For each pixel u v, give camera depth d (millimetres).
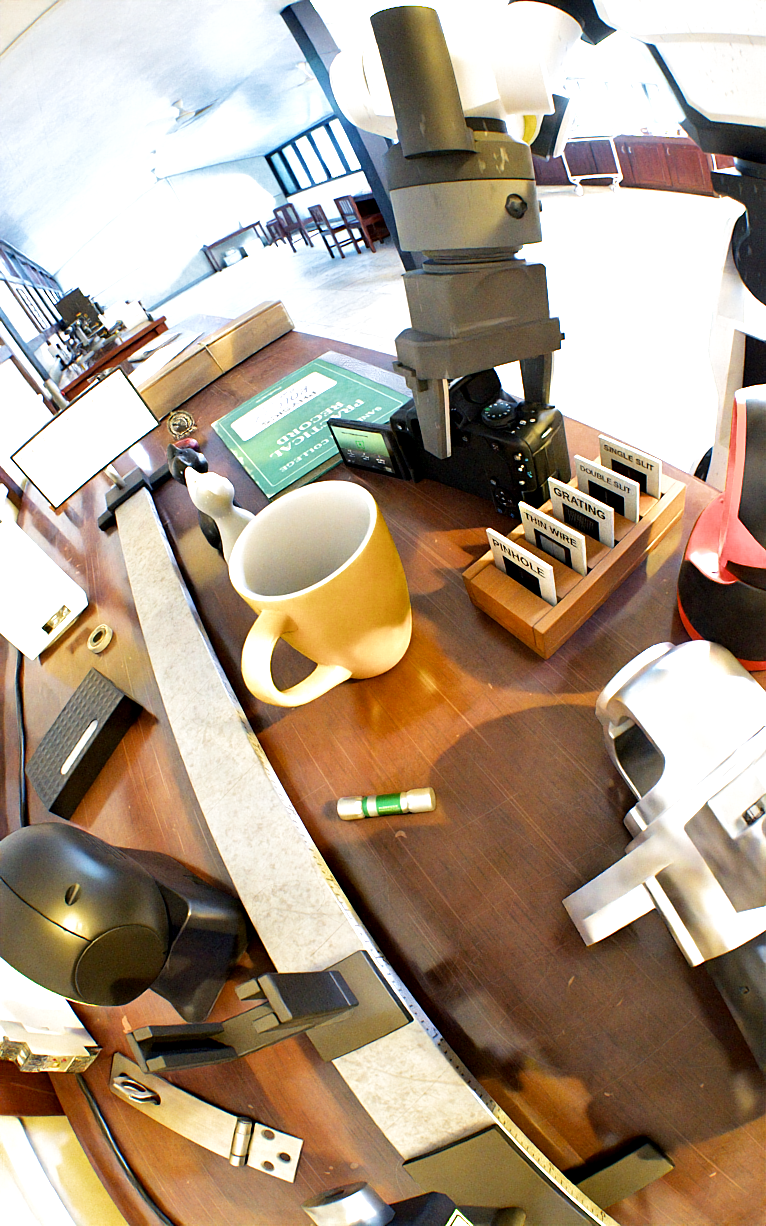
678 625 266
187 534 526
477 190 193
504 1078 151
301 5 1587
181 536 528
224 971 220
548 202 4666
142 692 399
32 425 1468
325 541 324
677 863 138
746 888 101
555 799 237
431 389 289
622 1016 152
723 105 180
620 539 285
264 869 239
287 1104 165
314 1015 107
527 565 275
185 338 1263
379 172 2898
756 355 412
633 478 303
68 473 544
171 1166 135
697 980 148
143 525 523
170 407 821
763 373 419
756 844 92
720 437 496
